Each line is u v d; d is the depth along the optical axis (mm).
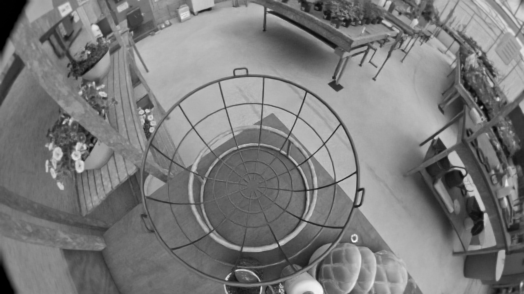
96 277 217
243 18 2481
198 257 350
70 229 287
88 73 452
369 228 408
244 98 1645
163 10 2268
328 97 1746
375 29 1324
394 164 1484
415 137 1666
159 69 1804
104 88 529
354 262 229
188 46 2031
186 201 403
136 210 374
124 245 327
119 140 273
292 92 1726
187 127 1467
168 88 1661
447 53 4043
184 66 1827
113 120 461
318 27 1194
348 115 1669
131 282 287
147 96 1080
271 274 351
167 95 1617
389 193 1356
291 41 2183
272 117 525
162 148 920
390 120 1718
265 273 351
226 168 448
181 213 389
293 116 1597
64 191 332
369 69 2099
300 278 249
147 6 1748
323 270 275
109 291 228
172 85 1681
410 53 2749
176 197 404
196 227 380
